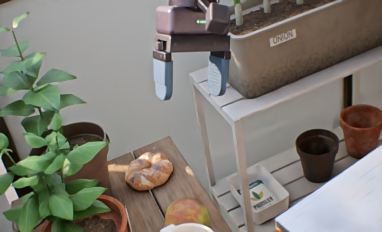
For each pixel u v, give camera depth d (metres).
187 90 1.163
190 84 1.159
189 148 1.243
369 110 1.221
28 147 1.083
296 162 1.265
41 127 0.706
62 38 0.999
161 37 0.619
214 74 0.666
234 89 0.997
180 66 1.127
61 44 1.004
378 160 0.798
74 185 0.610
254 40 0.875
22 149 1.080
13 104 0.726
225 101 0.966
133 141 1.174
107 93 1.093
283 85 0.961
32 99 0.663
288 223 0.731
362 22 0.955
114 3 1.005
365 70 1.338
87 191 0.579
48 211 0.539
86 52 1.031
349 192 0.754
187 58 1.124
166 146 0.958
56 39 0.995
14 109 0.720
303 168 1.184
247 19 0.981
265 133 1.311
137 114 1.145
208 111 1.212
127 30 1.042
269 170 1.264
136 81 1.105
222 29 0.536
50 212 0.538
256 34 0.862
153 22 1.054
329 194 0.760
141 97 1.128
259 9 1.014
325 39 0.940
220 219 0.758
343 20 0.933
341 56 0.981
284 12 0.970
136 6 1.024
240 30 0.943
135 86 1.110
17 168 0.562
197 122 1.216
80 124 0.848
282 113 1.300
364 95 1.380
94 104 1.093
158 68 0.628
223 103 0.961
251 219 1.039
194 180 0.852
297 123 1.336
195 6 0.593
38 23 0.967
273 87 0.952
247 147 1.311
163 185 0.860
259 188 1.190
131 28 1.043
